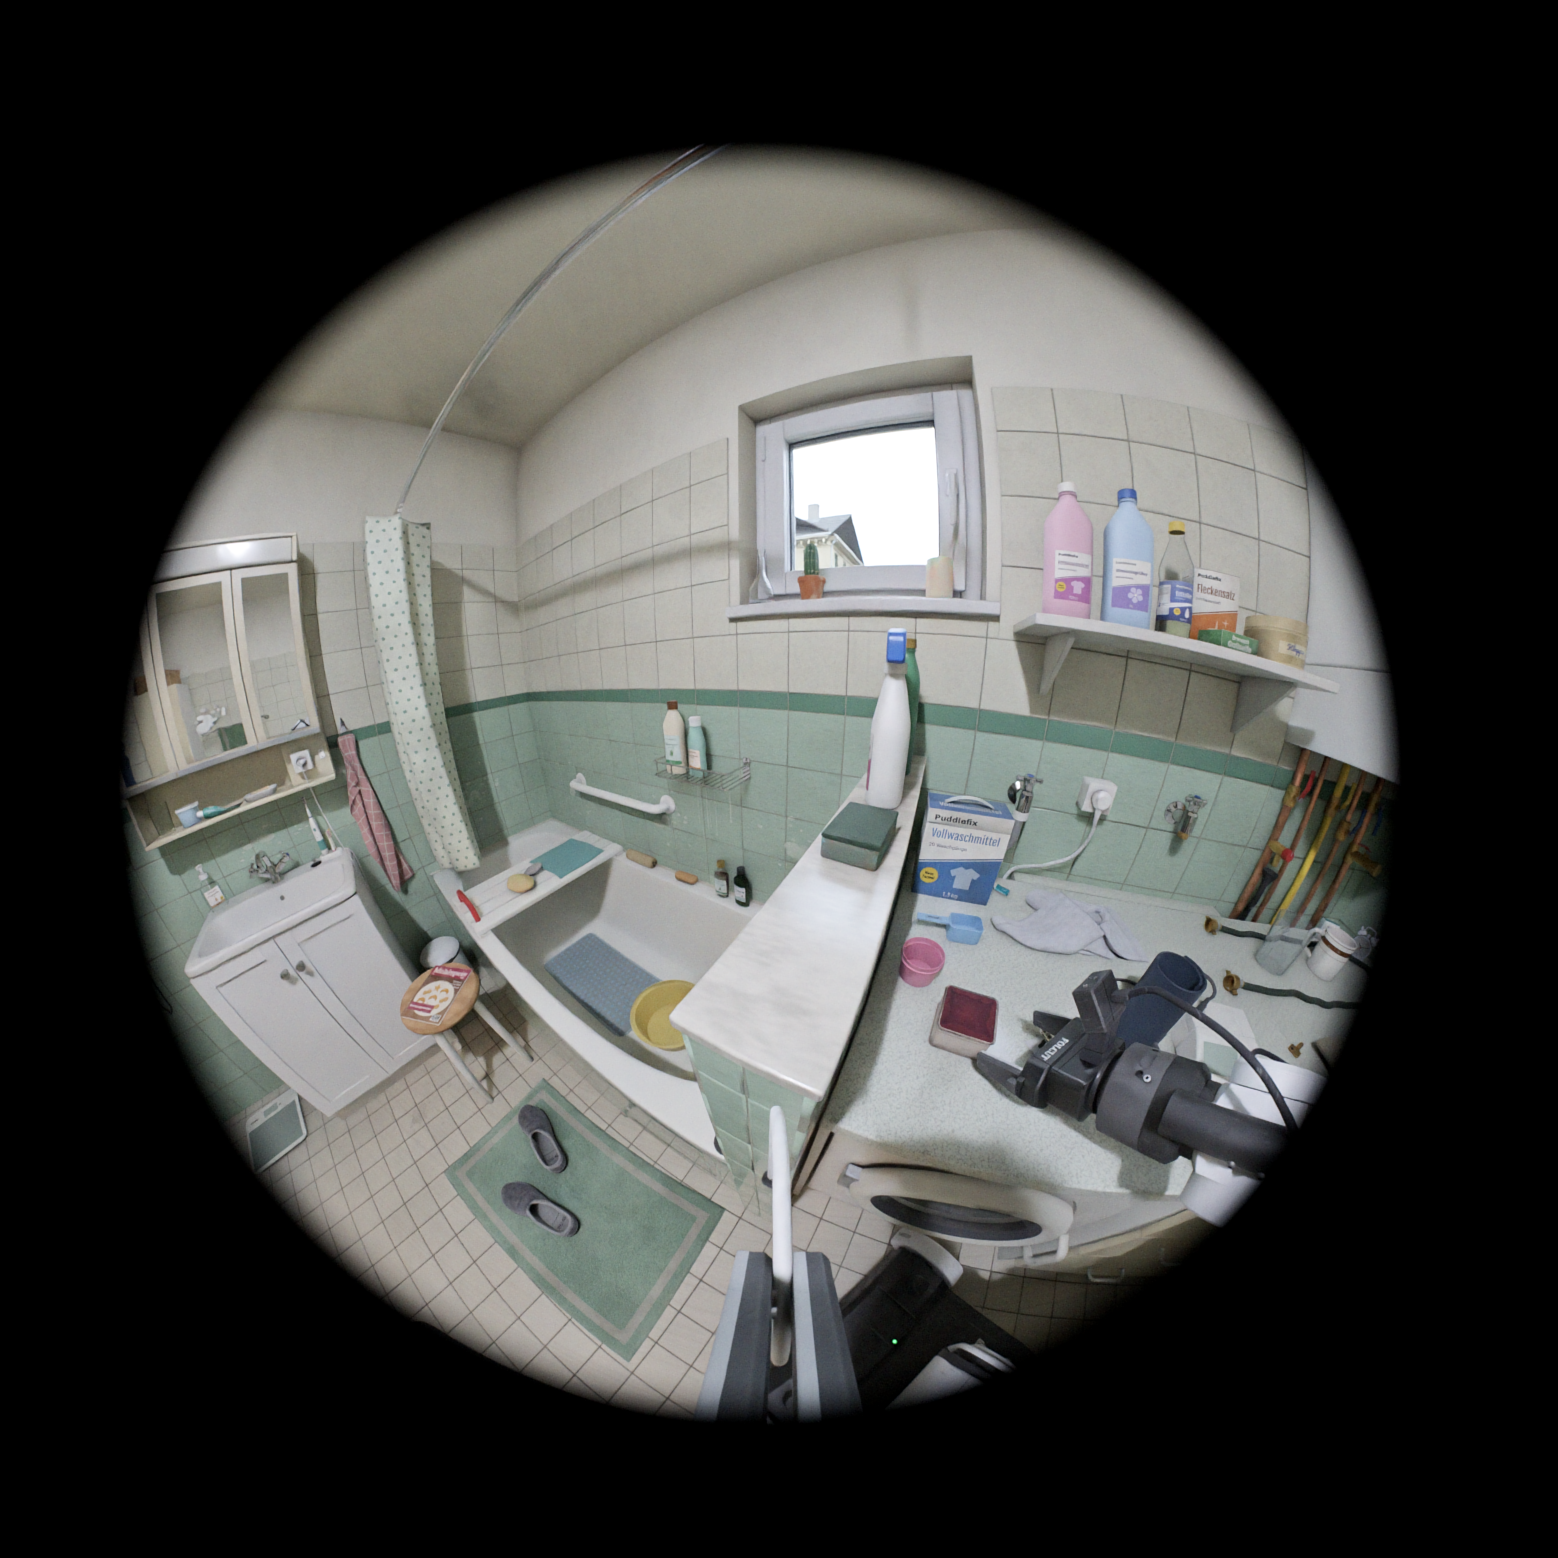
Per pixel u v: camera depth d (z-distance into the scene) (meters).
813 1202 0.610
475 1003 0.810
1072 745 0.576
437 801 0.952
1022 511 0.477
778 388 0.587
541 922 1.531
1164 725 0.455
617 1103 0.787
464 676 1.222
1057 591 0.419
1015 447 0.428
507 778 1.499
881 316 0.404
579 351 0.619
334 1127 0.437
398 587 0.703
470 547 1.079
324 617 0.662
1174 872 0.497
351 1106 0.525
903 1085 0.317
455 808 0.999
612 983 1.249
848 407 0.594
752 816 1.049
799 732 0.886
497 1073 0.889
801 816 0.964
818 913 0.287
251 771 0.513
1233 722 0.359
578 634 1.193
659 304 0.494
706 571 0.859
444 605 1.063
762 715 0.923
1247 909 0.375
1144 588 0.335
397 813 1.041
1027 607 0.541
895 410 0.552
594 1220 0.514
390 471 0.672
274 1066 0.325
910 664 0.557
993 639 0.598
